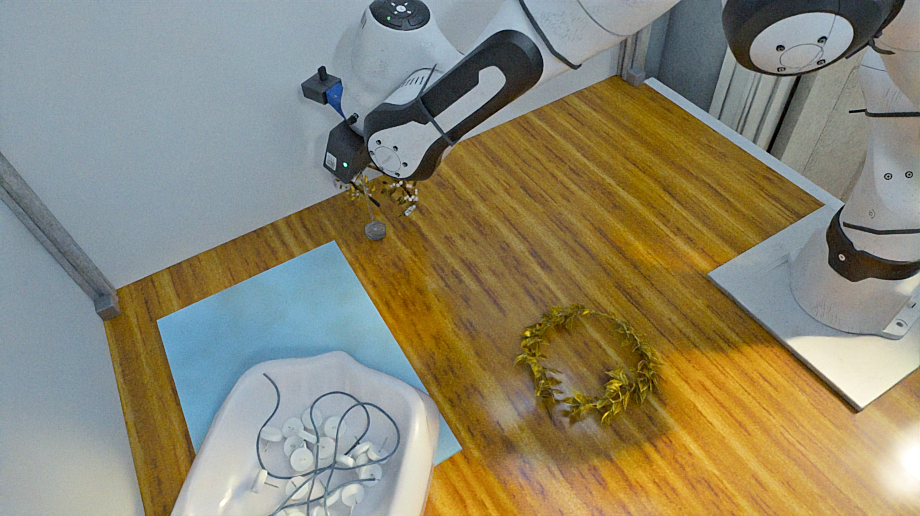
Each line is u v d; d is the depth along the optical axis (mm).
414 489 701
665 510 720
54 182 846
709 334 873
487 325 911
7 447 535
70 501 597
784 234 970
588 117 1224
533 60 544
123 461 776
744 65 484
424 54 692
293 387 806
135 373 900
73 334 817
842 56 455
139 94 829
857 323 833
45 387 662
